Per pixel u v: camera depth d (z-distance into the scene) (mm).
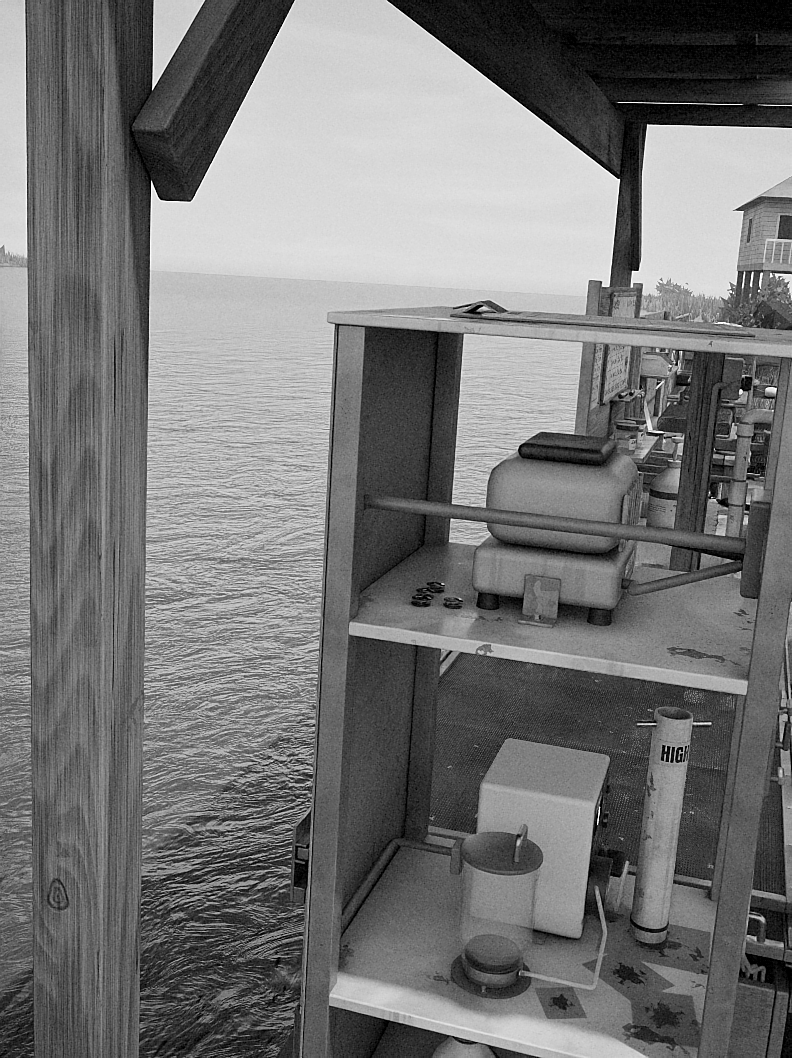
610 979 1451
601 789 1540
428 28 2319
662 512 4331
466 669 2833
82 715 1185
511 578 1341
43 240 1095
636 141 4710
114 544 1157
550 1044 1321
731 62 3916
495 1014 1369
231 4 1178
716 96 4568
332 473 1257
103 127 1057
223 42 1165
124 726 1222
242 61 1211
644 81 4635
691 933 1565
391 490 1489
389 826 1687
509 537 1344
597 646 1252
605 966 1478
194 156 1136
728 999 1239
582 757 1615
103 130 1057
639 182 4889
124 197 1097
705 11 3297
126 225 1106
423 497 1646
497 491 1334
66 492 1140
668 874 1515
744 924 1218
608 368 4284
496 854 1396
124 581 1185
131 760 1247
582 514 1307
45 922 1251
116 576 1168
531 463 1335
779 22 3247
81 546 1147
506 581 1343
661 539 1214
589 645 1254
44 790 1217
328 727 1318
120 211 1093
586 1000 1406
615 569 1306
